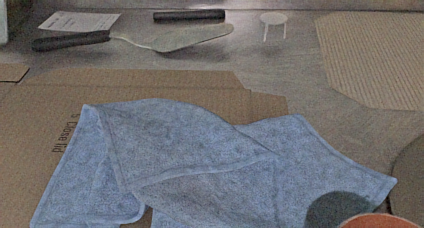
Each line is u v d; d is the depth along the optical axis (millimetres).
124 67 595
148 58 616
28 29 709
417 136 458
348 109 502
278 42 653
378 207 376
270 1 752
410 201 373
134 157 363
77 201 378
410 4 739
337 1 744
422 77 556
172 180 357
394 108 499
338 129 470
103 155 430
